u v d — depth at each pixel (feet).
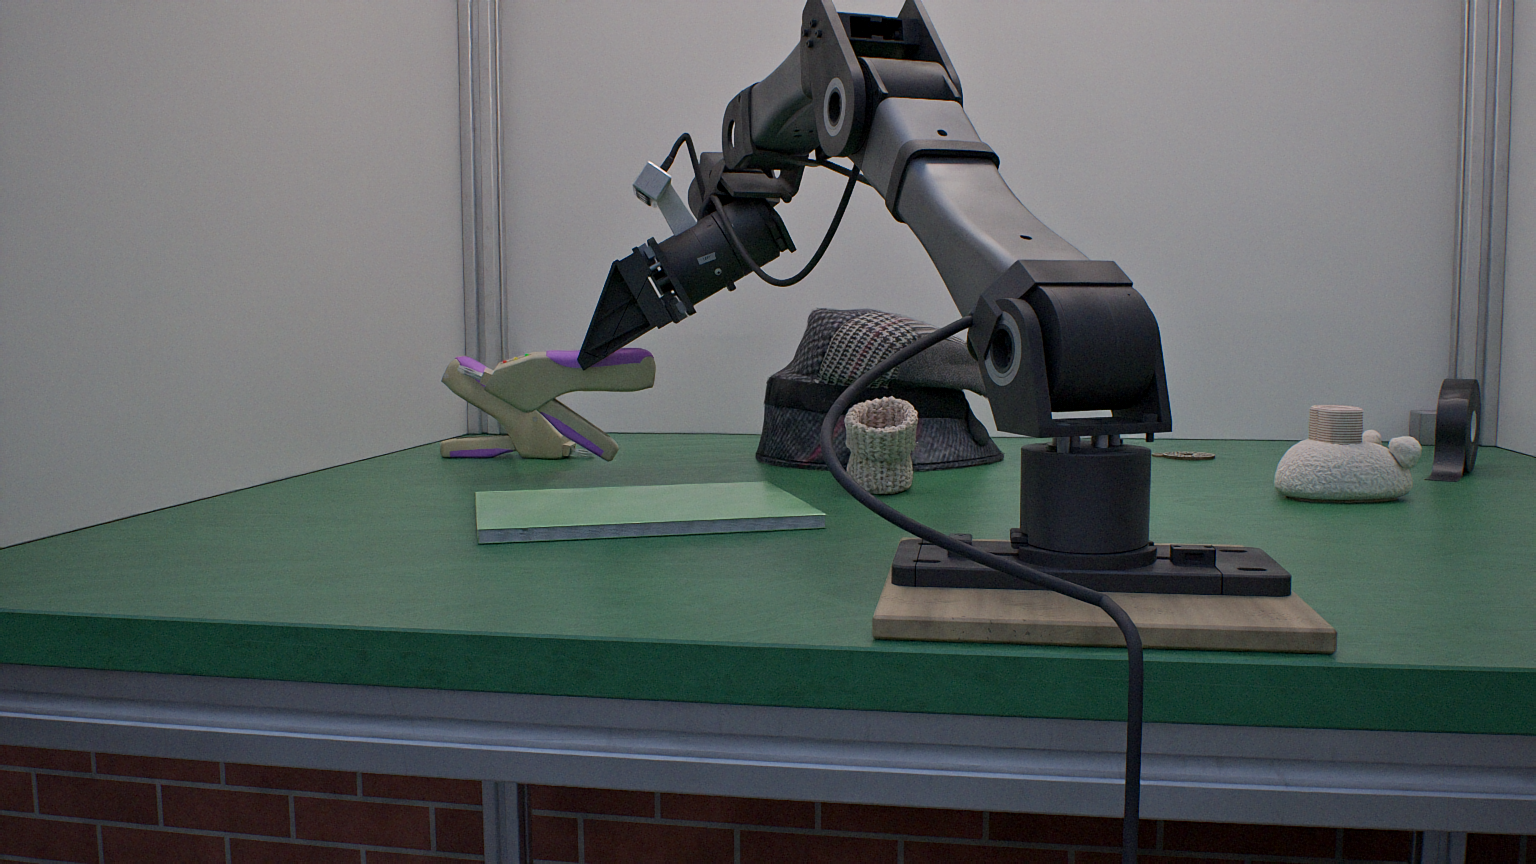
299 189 3.697
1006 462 3.967
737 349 4.881
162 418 3.080
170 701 2.031
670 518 2.719
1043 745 1.800
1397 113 4.403
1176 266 4.582
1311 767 1.775
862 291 4.780
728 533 2.724
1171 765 1.807
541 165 4.936
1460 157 4.347
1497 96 4.224
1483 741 1.699
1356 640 1.805
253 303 3.470
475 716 1.941
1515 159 4.188
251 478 3.472
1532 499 3.127
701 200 3.660
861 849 5.569
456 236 4.829
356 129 4.033
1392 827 1.731
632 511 2.817
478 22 4.786
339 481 3.589
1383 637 1.819
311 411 3.787
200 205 3.219
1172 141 4.540
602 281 4.942
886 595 1.957
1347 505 3.056
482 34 4.787
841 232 4.770
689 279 3.528
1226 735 1.756
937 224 2.336
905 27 2.787
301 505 3.140
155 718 2.067
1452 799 1.713
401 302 4.375
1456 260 4.387
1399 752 1.719
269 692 1.996
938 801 1.834
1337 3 4.398
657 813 5.721
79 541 2.642
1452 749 1.707
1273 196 4.501
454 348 4.827
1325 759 1.737
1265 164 4.495
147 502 3.026
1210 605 1.873
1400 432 4.510
